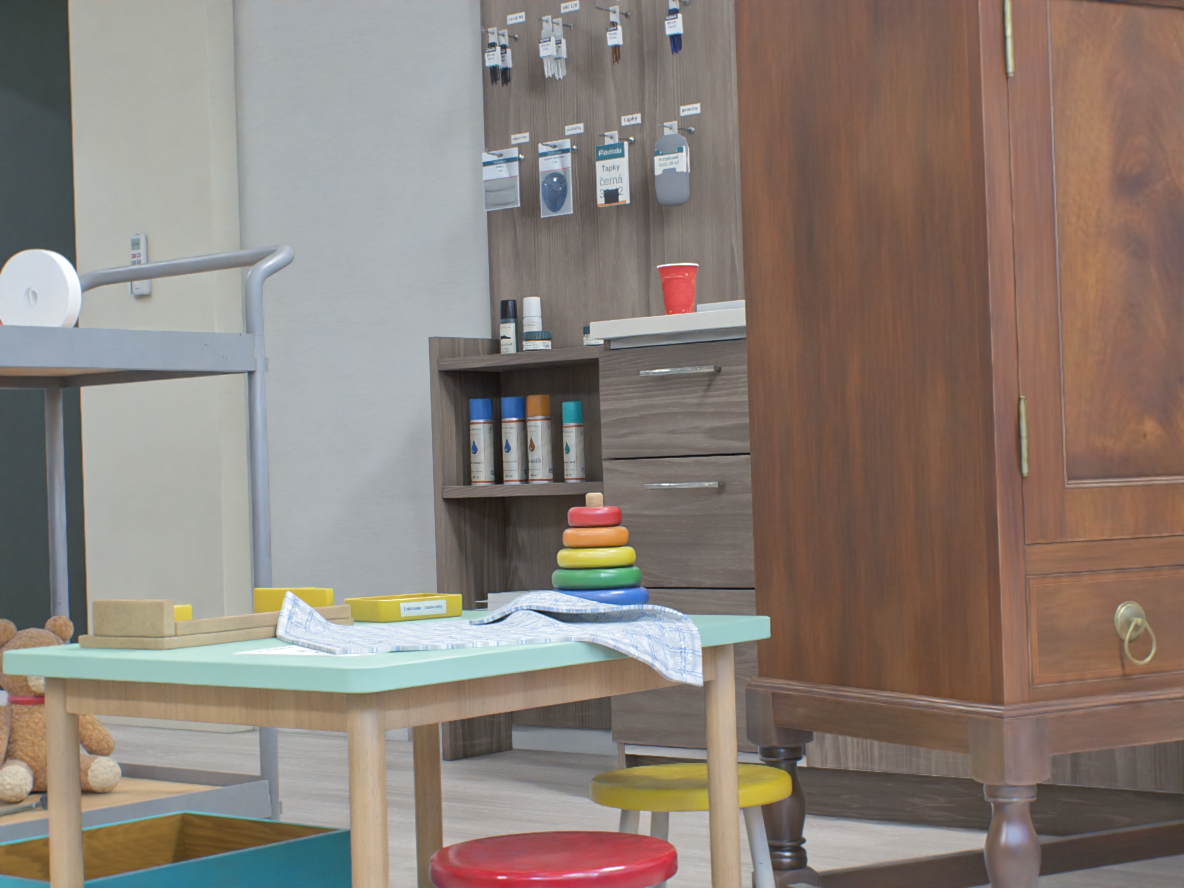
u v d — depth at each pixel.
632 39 4.686
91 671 2.057
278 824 2.560
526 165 4.885
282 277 5.443
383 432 5.220
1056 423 2.330
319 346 5.360
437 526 4.793
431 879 1.992
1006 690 2.287
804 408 2.595
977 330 2.311
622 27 4.703
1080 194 2.367
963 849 3.466
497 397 4.934
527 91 4.881
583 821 3.878
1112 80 2.394
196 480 5.526
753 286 2.685
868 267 2.477
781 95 2.622
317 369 5.366
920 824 3.720
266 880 2.388
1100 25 2.388
